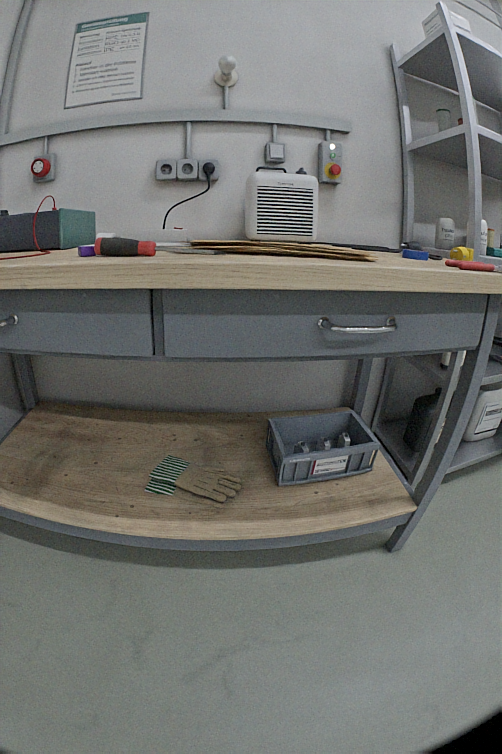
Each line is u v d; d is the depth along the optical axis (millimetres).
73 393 1233
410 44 874
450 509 768
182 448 965
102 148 1012
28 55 897
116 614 515
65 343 496
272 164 1028
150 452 937
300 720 175
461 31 507
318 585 612
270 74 946
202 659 396
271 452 914
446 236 917
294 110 979
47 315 485
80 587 583
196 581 657
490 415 931
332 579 624
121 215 1069
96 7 853
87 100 961
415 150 924
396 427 1186
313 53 917
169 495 753
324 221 1073
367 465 797
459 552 568
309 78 945
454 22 601
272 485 791
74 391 1230
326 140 992
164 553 757
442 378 811
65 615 472
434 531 697
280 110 980
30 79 928
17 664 254
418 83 923
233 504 724
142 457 909
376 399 1242
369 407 1251
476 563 491
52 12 844
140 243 474
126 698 248
